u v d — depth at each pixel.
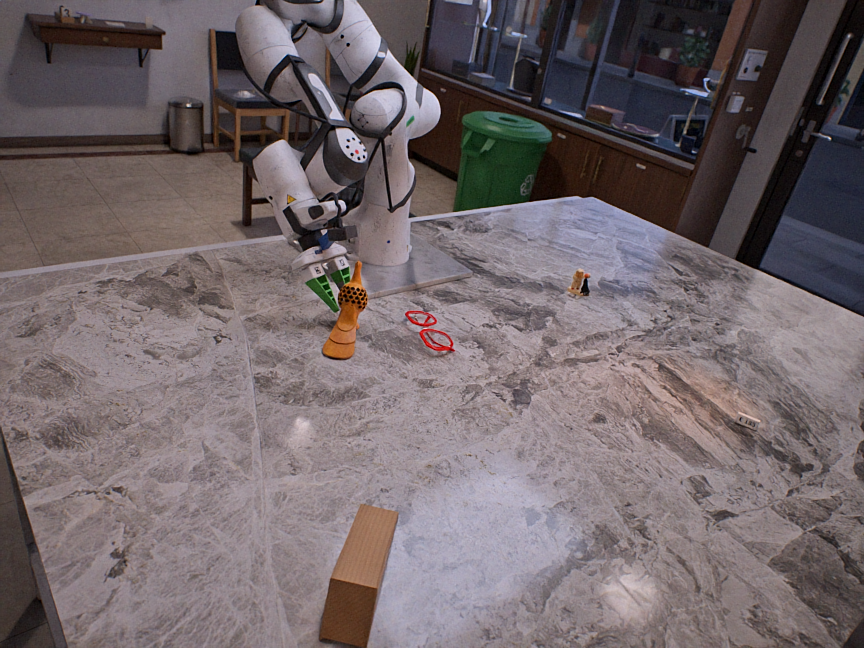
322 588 0.714
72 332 1.063
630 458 1.006
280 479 0.848
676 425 1.106
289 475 0.857
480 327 1.303
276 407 0.977
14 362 0.972
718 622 0.758
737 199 3.848
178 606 0.668
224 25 4.701
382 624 0.687
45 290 1.164
